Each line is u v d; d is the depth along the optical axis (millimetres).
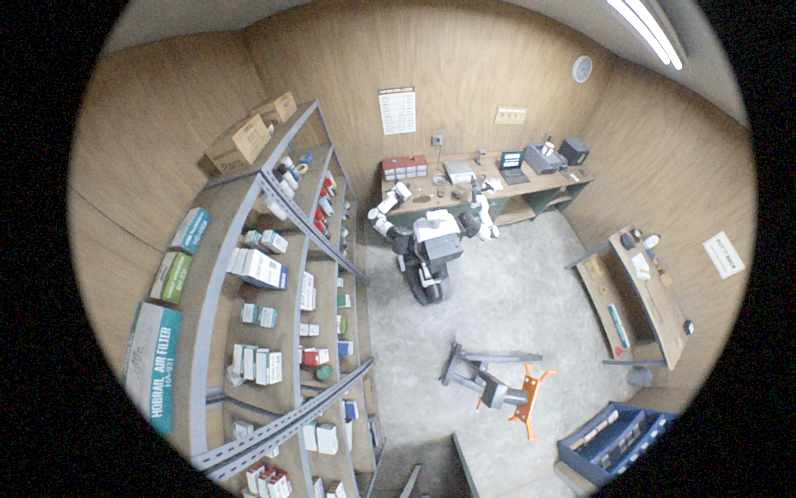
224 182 513
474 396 1024
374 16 768
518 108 1441
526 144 1857
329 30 776
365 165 1760
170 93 264
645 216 988
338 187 1633
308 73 964
